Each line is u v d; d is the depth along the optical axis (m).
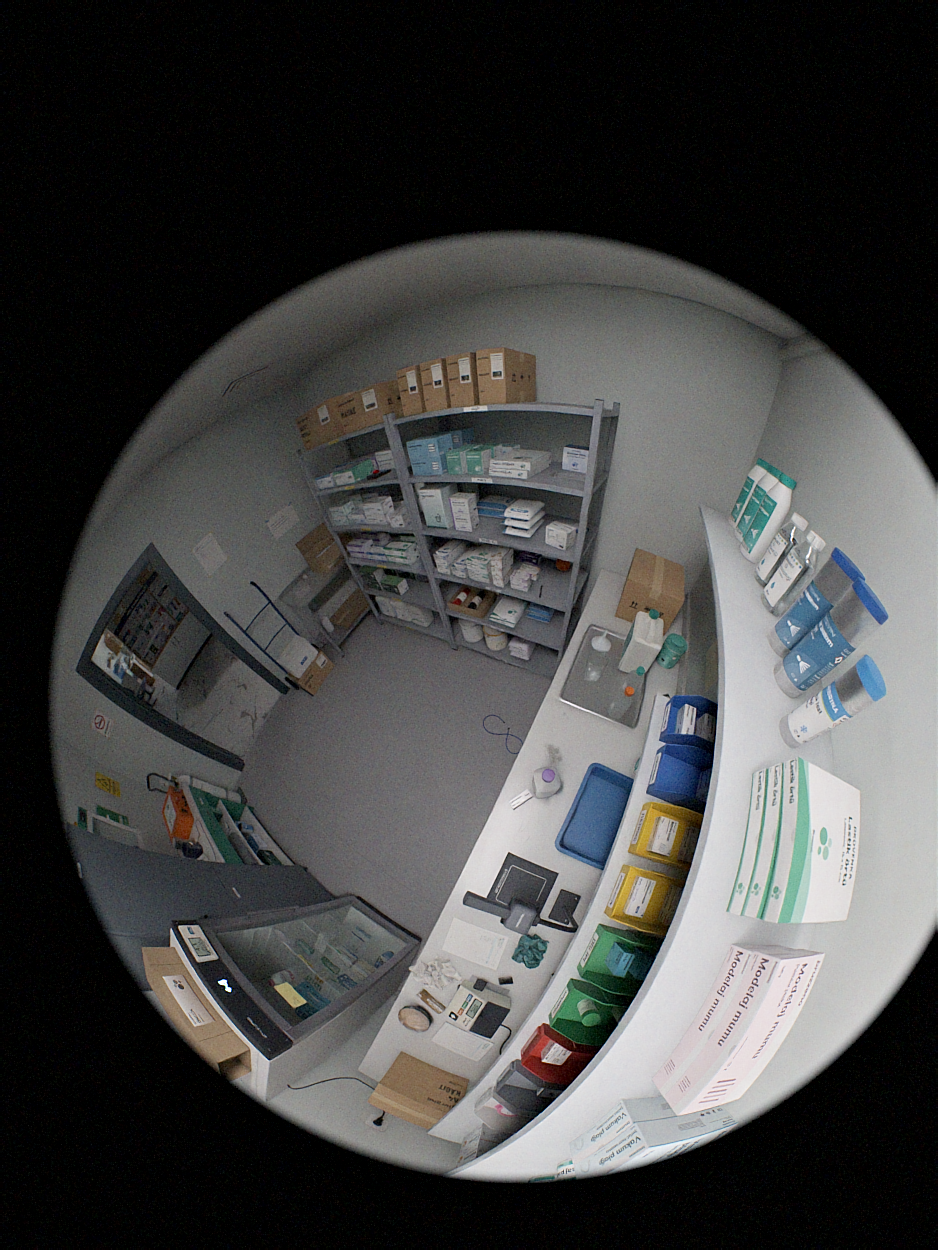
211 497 0.711
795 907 0.115
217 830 0.961
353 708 2.154
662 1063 0.091
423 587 2.107
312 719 2.108
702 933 0.172
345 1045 0.435
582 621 1.356
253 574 1.435
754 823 0.207
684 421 0.627
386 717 2.112
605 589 1.480
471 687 2.227
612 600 1.436
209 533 0.863
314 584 1.845
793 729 0.241
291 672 1.910
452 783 1.871
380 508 1.306
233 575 1.251
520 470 0.880
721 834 0.219
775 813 0.183
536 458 0.871
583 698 1.149
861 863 0.116
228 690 2.307
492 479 0.931
